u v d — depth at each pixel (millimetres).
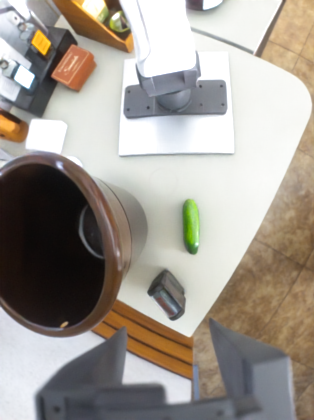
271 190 329
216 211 343
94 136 366
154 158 353
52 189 253
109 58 356
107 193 195
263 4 310
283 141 322
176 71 199
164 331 936
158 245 359
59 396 62
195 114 329
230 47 324
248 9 314
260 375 71
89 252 361
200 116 330
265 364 72
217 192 342
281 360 72
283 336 1062
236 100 329
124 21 320
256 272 1072
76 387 65
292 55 981
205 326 1123
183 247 353
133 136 346
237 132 332
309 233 1022
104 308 158
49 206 276
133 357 709
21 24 247
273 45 992
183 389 643
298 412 1063
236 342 97
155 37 133
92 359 89
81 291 252
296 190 1023
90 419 55
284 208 1037
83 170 159
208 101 317
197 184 345
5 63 258
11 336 533
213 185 342
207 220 346
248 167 333
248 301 1084
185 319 359
